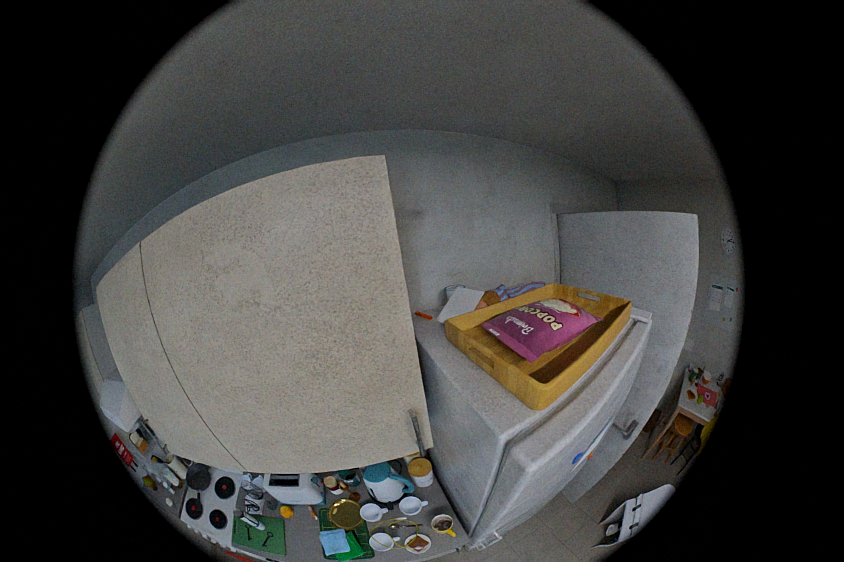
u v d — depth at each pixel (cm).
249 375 30.1
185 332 24.4
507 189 76.2
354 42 18.3
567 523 40.7
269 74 19.0
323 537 33.6
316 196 29.3
